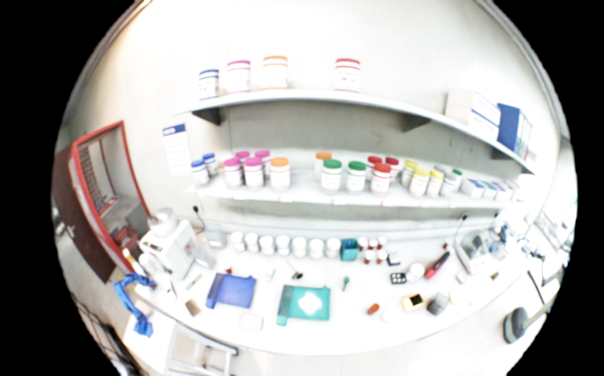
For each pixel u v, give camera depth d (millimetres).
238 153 591
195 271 663
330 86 554
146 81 432
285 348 424
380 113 598
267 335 464
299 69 519
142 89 451
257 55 478
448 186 525
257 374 692
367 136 653
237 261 775
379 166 516
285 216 876
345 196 542
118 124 472
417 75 487
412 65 467
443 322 433
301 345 441
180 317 420
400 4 290
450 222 897
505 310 636
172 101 538
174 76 467
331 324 526
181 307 465
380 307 580
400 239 945
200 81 391
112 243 473
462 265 699
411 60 454
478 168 678
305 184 605
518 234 920
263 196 533
